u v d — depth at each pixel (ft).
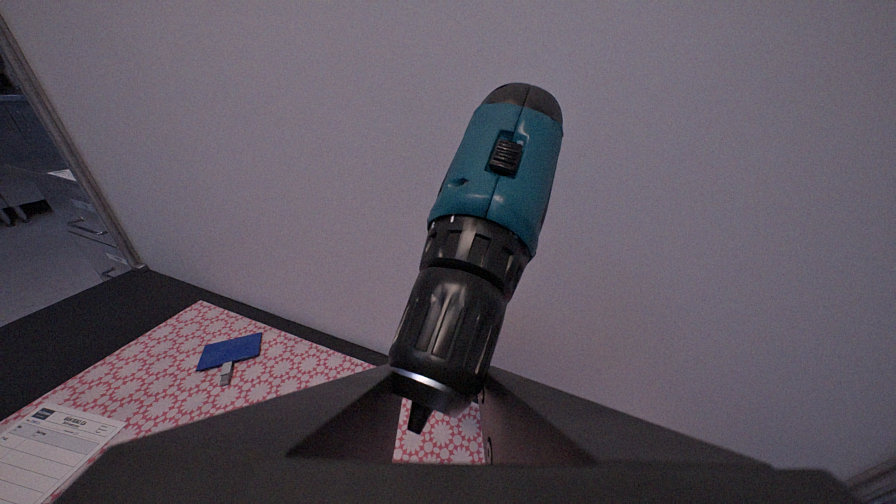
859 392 0.968
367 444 0.194
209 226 1.727
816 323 0.908
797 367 0.996
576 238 1.030
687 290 0.992
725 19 0.660
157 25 1.162
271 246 1.624
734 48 0.678
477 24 0.819
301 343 1.795
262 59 1.086
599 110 0.825
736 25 0.659
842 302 0.857
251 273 1.827
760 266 0.883
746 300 0.944
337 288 1.615
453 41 0.858
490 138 0.422
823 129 0.694
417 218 1.210
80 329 1.733
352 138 1.126
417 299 0.332
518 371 1.466
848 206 0.747
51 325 1.737
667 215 0.899
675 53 0.715
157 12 1.132
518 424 0.182
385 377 0.252
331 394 0.178
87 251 3.247
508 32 0.805
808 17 0.618
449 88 0.925
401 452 1.321
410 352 0.291
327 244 1.466
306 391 0.186
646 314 1.085
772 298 0.916
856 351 0.909
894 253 0.762
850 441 1.065
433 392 0.277
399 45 0.911
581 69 0.792
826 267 0.828
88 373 1.500
